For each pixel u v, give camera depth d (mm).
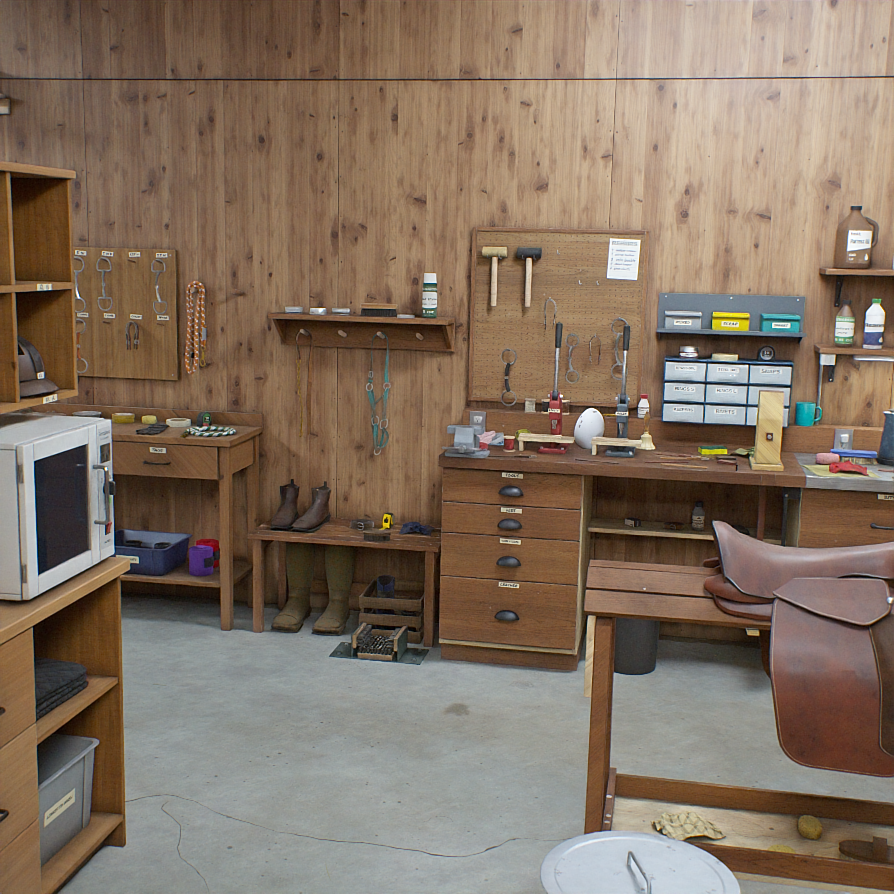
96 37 5464
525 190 5216
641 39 5024
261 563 5307
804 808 3230
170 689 4672
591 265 5195
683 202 5100
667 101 5045
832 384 5110
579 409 5331
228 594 5348
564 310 5249
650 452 5020
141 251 5574
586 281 5211
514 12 5102
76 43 5487
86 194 5598
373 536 5196
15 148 5626
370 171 5330
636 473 4687
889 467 4796
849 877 2883
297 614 5427
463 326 5367
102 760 3425
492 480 4832
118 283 5621
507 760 4096
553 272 5231
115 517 5847
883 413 4860
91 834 3325
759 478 4601
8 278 2916
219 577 5448
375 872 3352
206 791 3819
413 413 5479
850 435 5034
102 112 5518
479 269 5290
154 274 5581
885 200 4950
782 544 4702
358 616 5632
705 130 5036
